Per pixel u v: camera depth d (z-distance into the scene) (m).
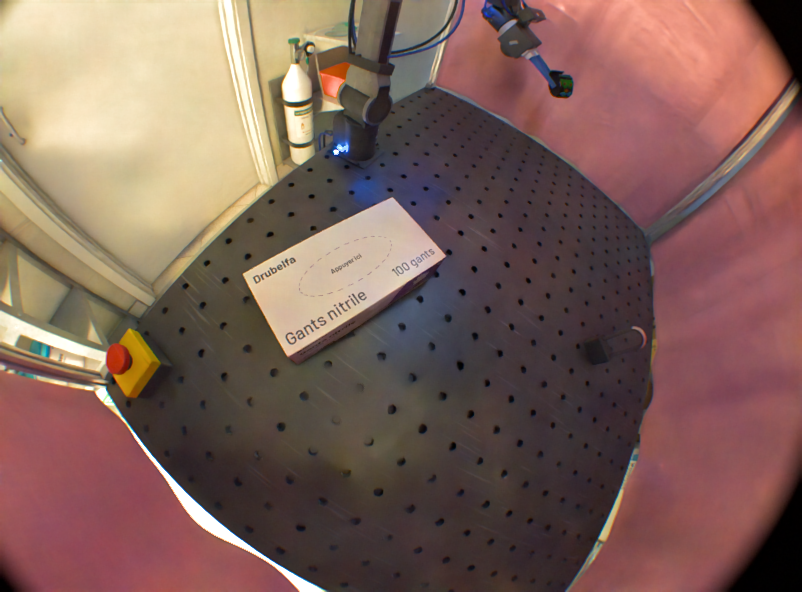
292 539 0.226
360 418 0.308
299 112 1.041
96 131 0.470
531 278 0.424
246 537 0.216
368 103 0.358
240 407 0.294
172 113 0.702
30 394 0.116
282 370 0.322
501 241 0.449
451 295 0.392
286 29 0.758
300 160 1.316
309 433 0.292
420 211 0.454
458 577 0.210
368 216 0.353
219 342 0.325
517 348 0.367
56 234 0.455
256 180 1.397
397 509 0.259
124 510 0.128
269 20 0.665
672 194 0.422
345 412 0.309
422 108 0.620
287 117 1.076
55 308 0.538
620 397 0.342
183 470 0.242
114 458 0.176
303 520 0.241
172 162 0.848
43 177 0.361
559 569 0.198
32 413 0.100
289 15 0.707
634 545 0.148
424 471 0.284
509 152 0.585
